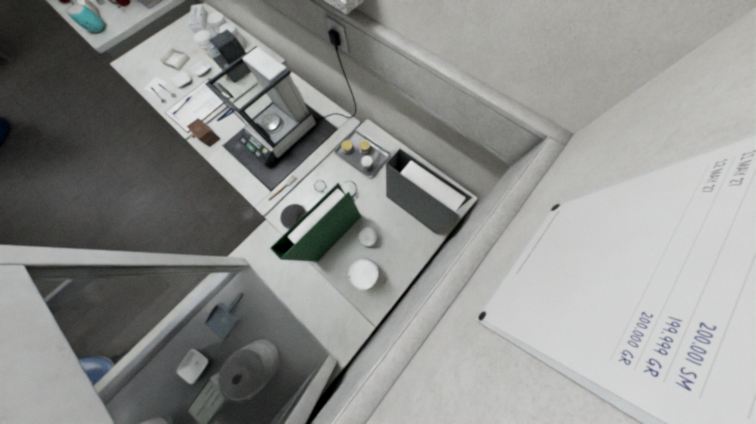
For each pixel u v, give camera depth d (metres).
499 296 0.261
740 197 0.122
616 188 0.219
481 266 0.388
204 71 1.155
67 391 0.254
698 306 0.105
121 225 1.885
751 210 0.114
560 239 0.238
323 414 0.419
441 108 0.632
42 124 2.246
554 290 0.192
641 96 0.325
